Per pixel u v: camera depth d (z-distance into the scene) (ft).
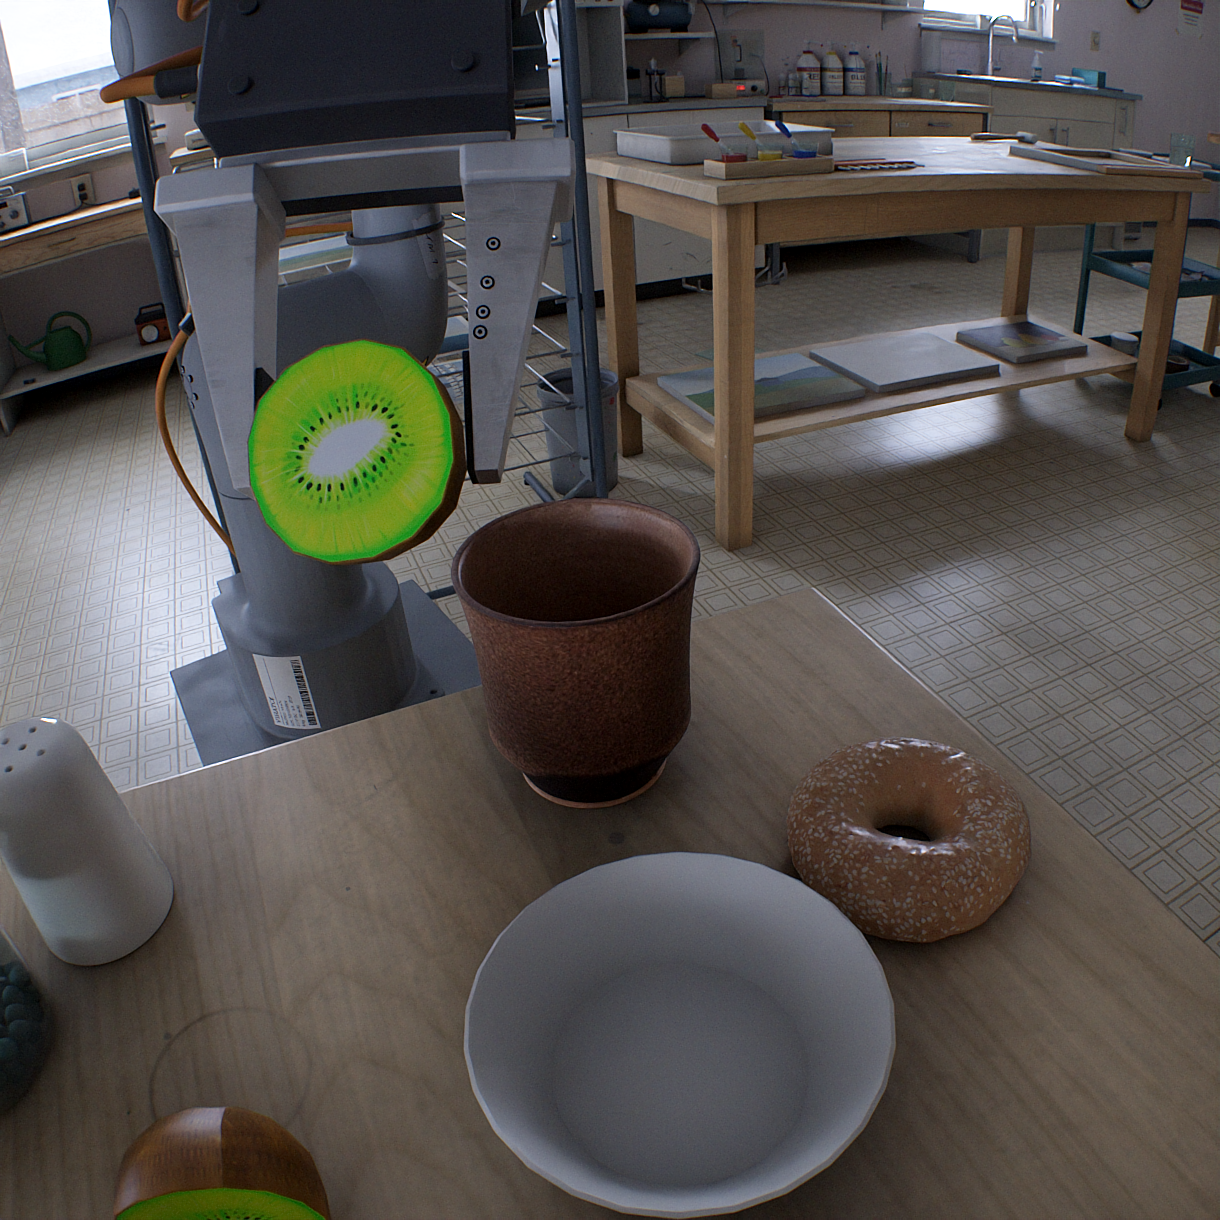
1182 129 16.606
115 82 0.778
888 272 13.196
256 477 0.727
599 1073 0.831
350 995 0.926
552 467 7.263
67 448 9.295
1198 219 18.110
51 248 9.119
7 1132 0.761
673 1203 0.646
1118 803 4.257
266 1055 0.862
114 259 10.665
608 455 7.147
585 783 1.077
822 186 5.172
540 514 1.156
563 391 7.302
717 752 1.217
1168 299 7.060
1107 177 5.968
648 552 1.147
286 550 1.811
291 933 0.996
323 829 1.132
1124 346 8.768
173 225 0.761
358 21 0.697
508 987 0.836
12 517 7.897
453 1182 0.751
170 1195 0.570
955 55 13.853
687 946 0.930
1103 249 15.160
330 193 0.823
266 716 1.994
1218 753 4.465
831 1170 0.742
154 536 7.264
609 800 1.141
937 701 1.274
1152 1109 0.741
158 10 1.235
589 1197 0.636
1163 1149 0.704
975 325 8.474
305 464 0.723
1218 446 7.766
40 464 8.987
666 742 1.093
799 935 0.877
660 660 1.017
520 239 0.769
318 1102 0.819
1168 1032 0.807
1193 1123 0.719
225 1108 0.660
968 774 1.027
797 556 6.380
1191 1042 0.792
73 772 0.879
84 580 6.732
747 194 5.021
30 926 0.994
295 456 0.723
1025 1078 0.794
